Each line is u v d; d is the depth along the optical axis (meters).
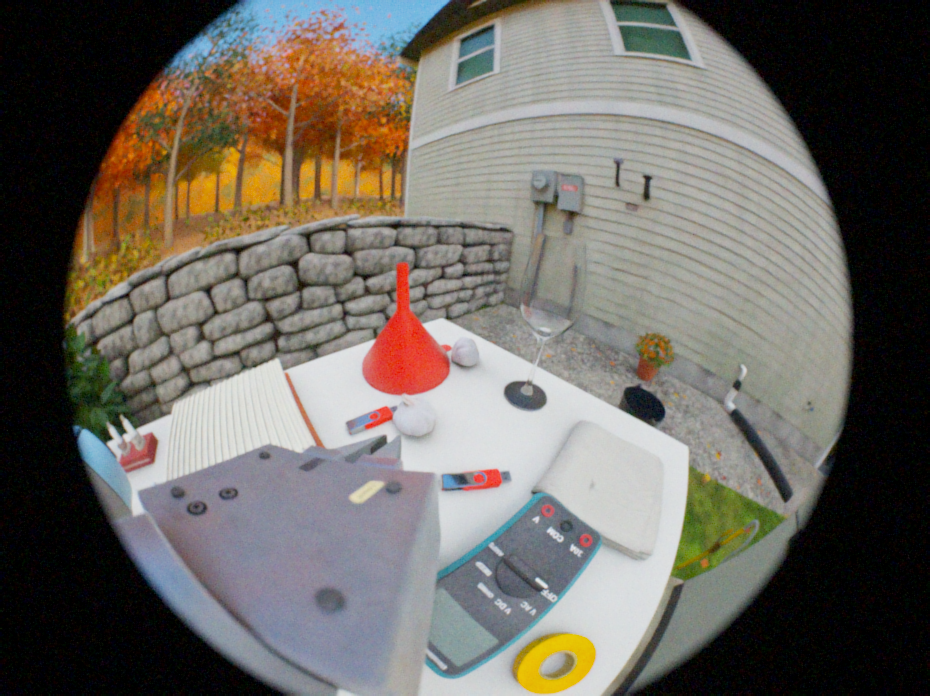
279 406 0.207
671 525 0.111
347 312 1.600
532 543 0.115
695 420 1.052
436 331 0.499
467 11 0.963
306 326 1.329
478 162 2.543
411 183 3.639
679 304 1.427
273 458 0.070
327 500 0.053
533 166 2.063
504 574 0.091
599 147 1.464
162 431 0.114
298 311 1.306
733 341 1.009
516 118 1.894
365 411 0.276
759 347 0.751
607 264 1.887
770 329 0.623
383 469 0.081
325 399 0.283
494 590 0.083
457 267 2.162
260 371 0.250
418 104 2.829
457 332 0.501
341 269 1.381
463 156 2.669
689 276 1.281
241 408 0.186
